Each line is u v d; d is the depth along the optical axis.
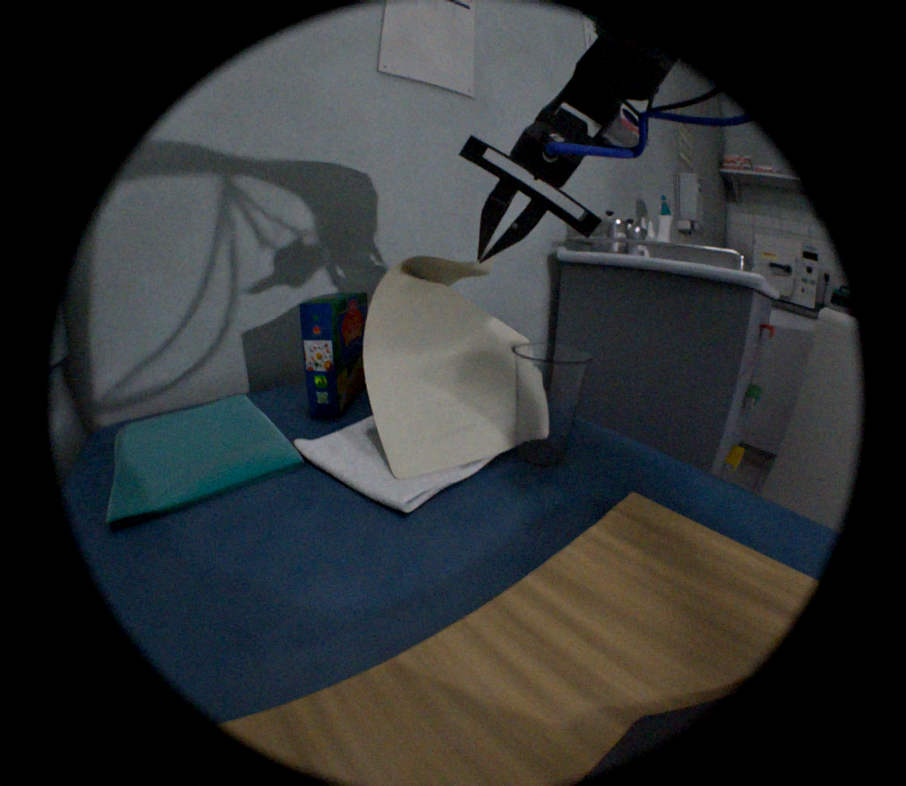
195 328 0.425
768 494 1.000
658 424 0.683
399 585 0.183
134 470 0.244
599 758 0.076
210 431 0.334
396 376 0.344
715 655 0.107
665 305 0.619
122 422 0.346
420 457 0.296
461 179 0.608
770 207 1.438
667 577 0.161
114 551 0.158
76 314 0.295
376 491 0.254
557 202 0.775
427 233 0.607
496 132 0.612
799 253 1.121
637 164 0.942
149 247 0.344
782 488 0.916
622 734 0.084
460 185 0.611
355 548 0.208
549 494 0.269
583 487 0.278
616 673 0.112
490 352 0.378
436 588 0.182
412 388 0.344
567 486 0.280
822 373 0.751
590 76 0.203
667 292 0.608
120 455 0.260
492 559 0.205
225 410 0.382
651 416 0.694
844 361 0.636
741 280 0.464
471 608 0.169
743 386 0.604
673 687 0.098
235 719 0.082
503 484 0.282
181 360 0.424
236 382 0.488
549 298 0.855
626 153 0.194
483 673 0.119
